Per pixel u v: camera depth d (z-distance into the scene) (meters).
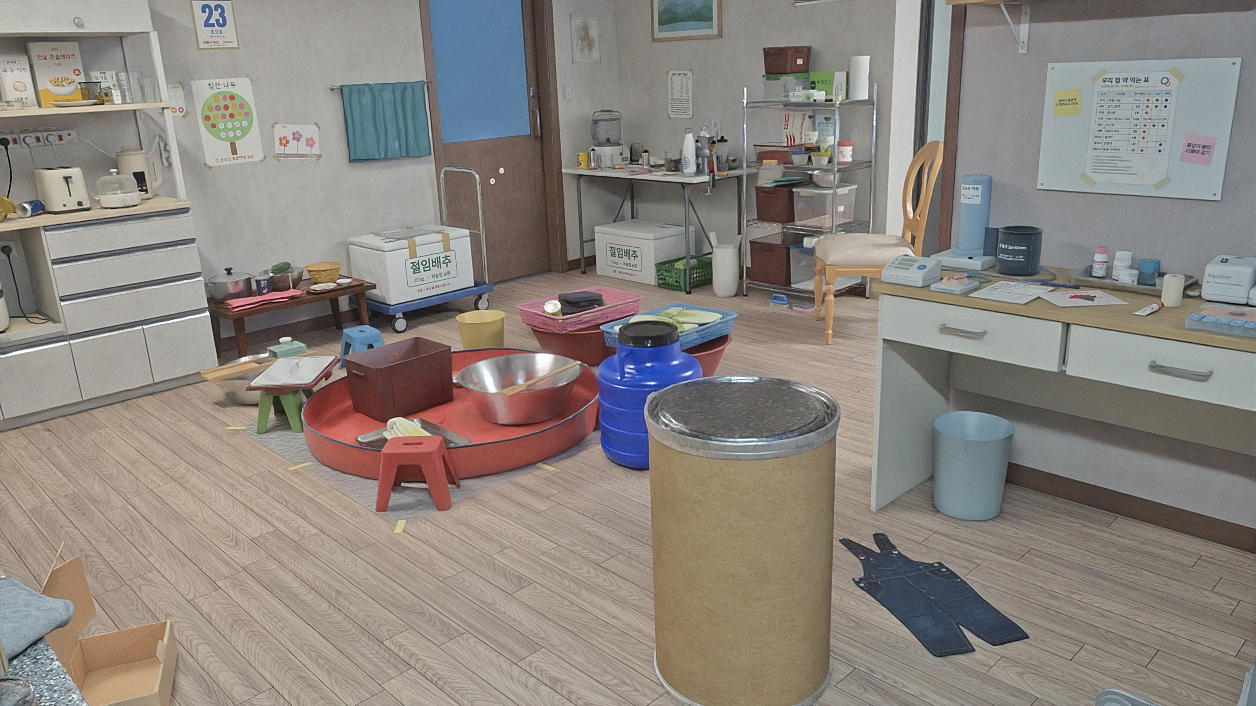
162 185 4.574
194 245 4.284
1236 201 2.420
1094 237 2.694
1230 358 2.082
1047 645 2.229
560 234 6.402
